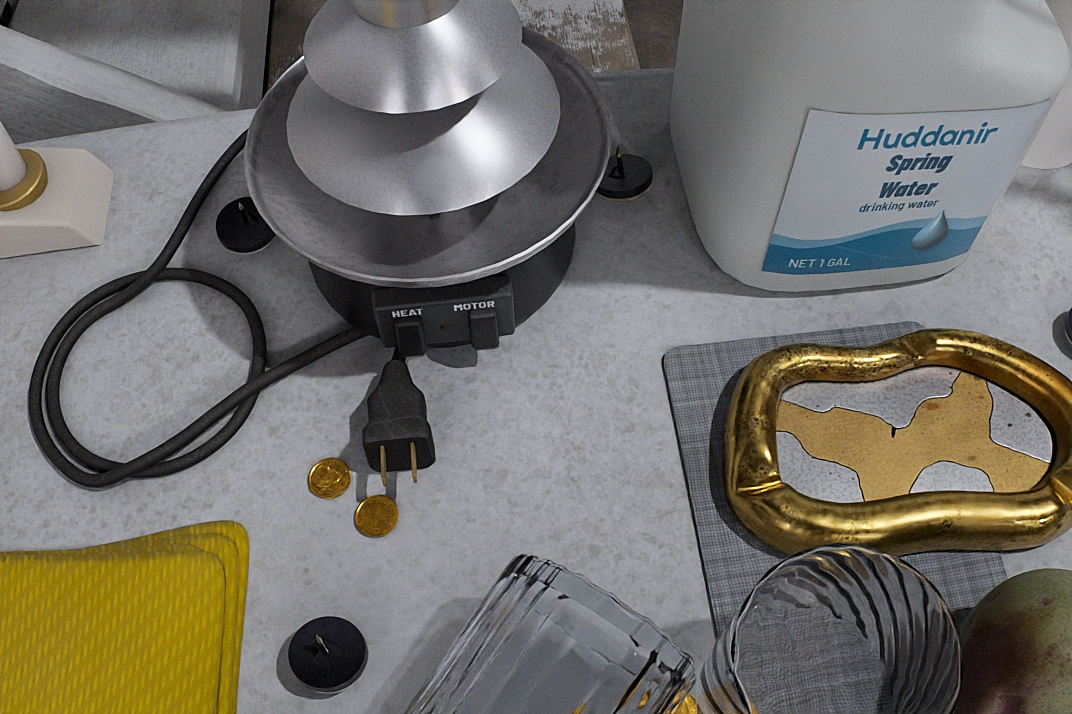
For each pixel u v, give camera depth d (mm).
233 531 418
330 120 390
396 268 415
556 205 427
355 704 380
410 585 406
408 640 394
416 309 424
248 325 472
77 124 670
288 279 485
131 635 390
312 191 442
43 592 399
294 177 439
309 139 395
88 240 493
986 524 392
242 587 405
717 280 482
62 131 673
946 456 422
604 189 493
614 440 439
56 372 453
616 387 453
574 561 411
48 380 451
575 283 482
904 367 441
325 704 380
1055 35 370
